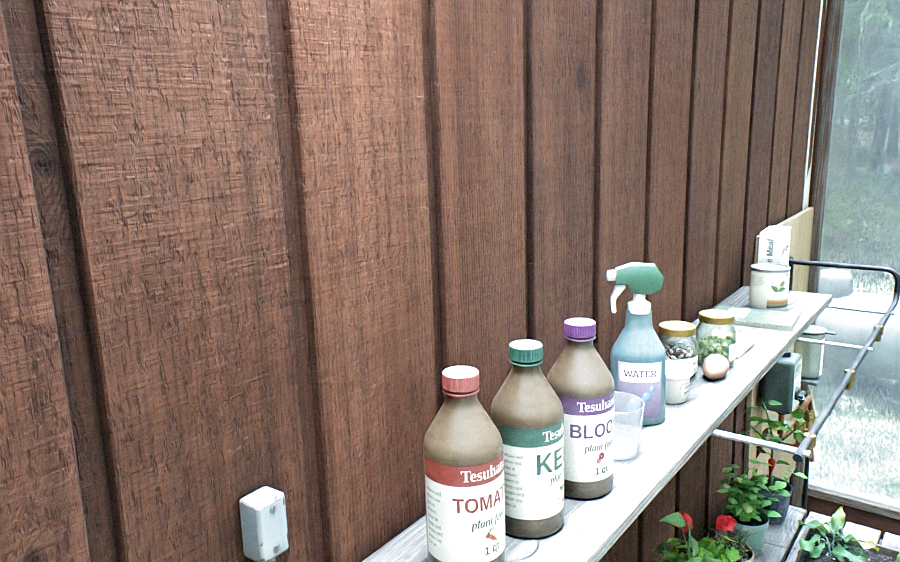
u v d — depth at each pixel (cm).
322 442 78.3
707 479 195.5
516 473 85.7
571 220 118.1
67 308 56.1
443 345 94.6
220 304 65.8
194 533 66.3
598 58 120.9
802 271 251.4
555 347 118.3
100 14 54.8
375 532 86.6
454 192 91.9
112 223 57.1
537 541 87.1
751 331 161.9
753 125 192.9
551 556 84.2
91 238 55.9
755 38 188.1
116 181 57.0
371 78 77.9
